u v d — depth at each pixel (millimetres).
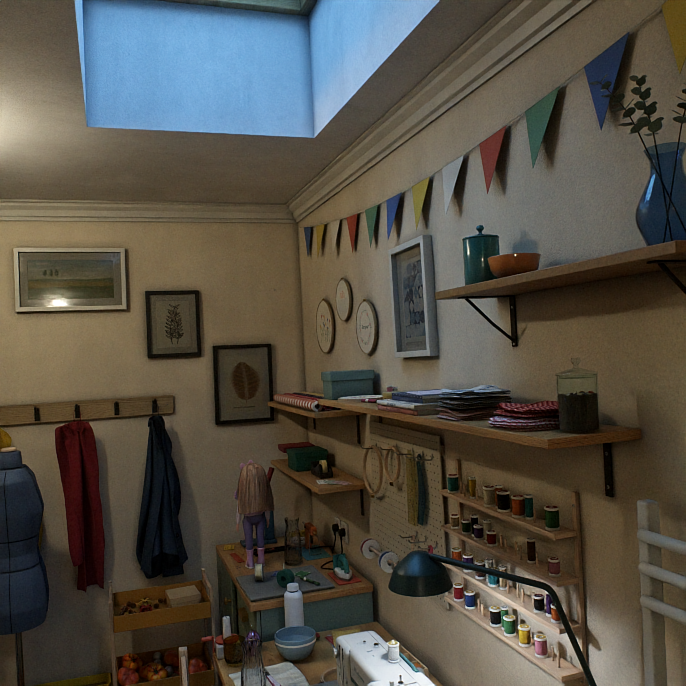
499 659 1883
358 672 1727
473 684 2030
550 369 1610
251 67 2429
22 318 3227
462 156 1931
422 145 2200
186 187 3123
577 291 1505
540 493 1669
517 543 1775
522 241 1696
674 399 1255
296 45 2484
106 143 2431
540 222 1622
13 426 3201
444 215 2079
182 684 2215
